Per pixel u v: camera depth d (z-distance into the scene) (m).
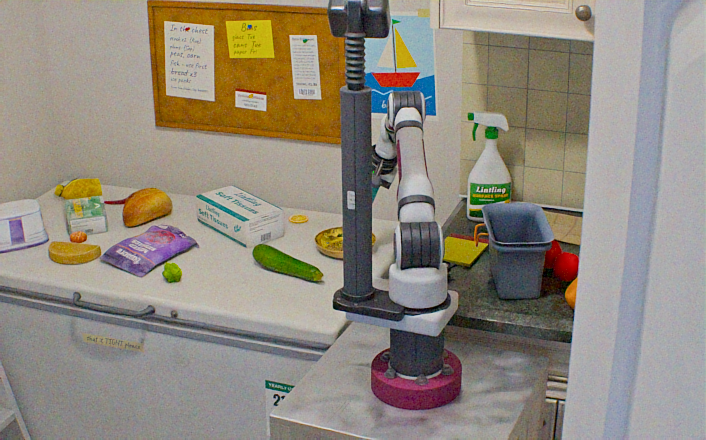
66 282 2.383
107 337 2.394
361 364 2.036
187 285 2.363
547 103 2.501
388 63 2.610
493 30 2.128
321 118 2.725
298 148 2.792
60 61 2.946
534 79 2.489
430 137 2.651
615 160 0.602
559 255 2.190
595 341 0.659
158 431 2.456
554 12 2.071
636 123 0.551
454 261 2.308
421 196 1.841
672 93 0.485
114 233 2.641
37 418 2.593
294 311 2.243
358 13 1.667
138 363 2.392
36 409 2.580
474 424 1.837
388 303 1.854
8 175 2.860
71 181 2.843
